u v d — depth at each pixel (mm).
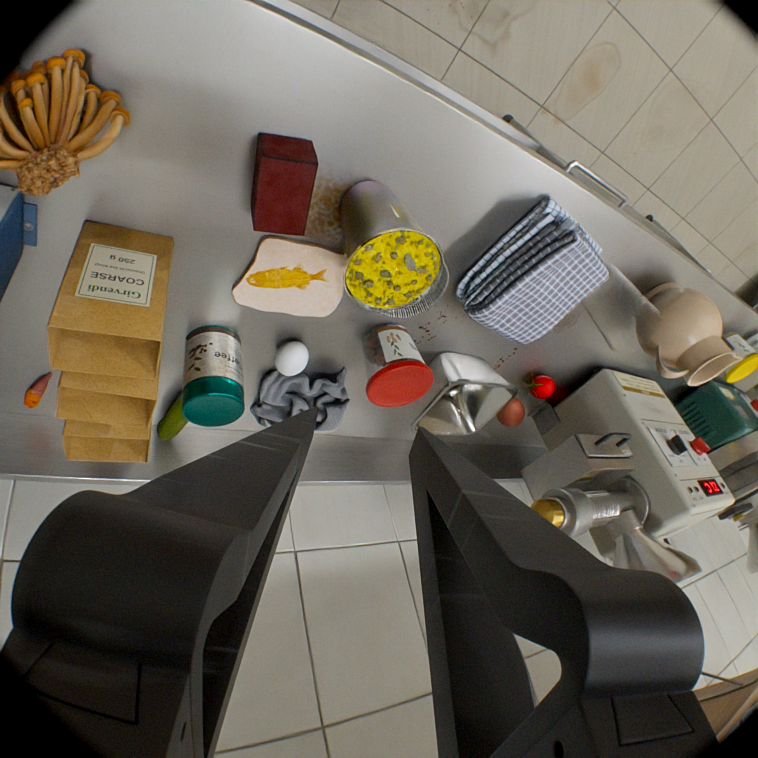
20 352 485
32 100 257
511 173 481
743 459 1058
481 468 1004
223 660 68
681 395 1195
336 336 620
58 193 361
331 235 486
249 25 307
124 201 389
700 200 1705
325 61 344
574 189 521
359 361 680
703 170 1574
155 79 317
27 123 244
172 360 571
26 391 537
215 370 499
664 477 744
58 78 246
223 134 369
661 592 53
